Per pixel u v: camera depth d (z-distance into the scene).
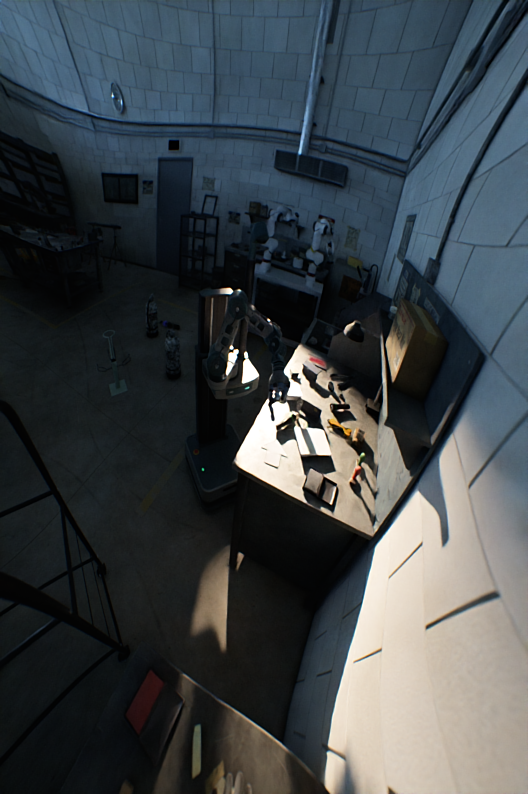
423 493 0.694
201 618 1.376
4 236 3.540
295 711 0.993
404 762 0.394
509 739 0.283
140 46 3.479
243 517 1.367
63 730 0.943
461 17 2.338
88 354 2.920
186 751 0.535
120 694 0.575
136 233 5.261
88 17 3.664
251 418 2.689
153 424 2.372
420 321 0.783
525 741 0.273
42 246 3.240
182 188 4.374
